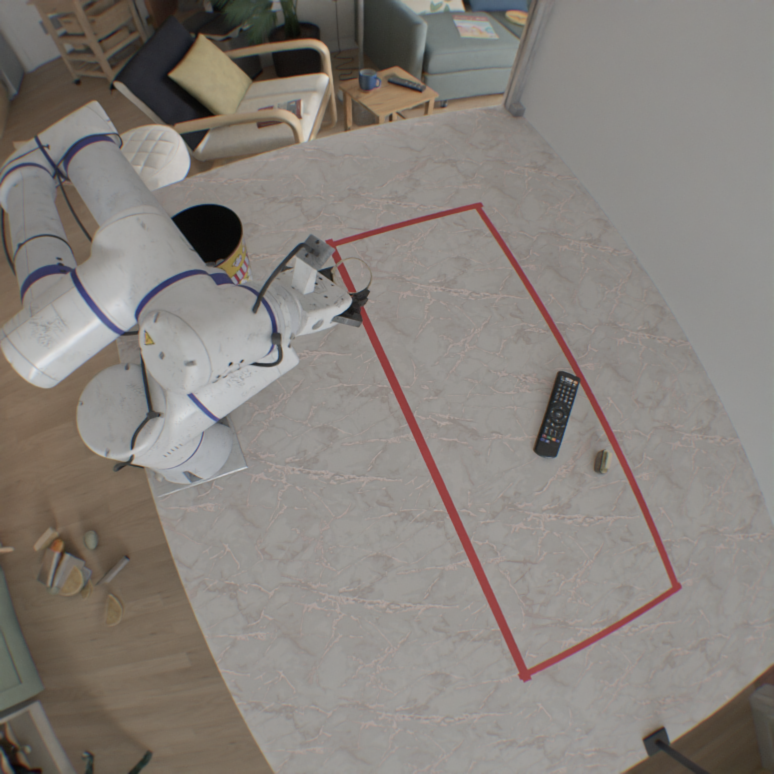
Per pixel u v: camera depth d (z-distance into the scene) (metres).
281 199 1.078
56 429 1.633
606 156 0.989
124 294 0.429
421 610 0.781
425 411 0.910
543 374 0.943
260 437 0.883
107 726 1.233
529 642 0.760
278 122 1.674
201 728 1.272
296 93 1.767
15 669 1.158
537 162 1.153
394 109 1.739
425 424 0.901
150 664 1.349
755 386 0.812
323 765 0.663
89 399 0.601
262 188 1.090
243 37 2.030
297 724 0.694
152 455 0.627
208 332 0.423
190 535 0.813
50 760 1.066
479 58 1.951
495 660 0.748
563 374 0.922
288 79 1.817
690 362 0.964
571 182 1.133
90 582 1.428
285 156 1.131
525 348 0.961
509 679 0.734
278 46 1.670
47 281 0.433
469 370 0.941
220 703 1.316
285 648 0.748
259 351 0.495
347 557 0.812
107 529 1.514
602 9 0.724
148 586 1.453
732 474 0.874
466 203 1.088
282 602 0.779
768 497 0.837
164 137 1.396
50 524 1.502
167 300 0.425
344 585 0.794
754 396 0.822
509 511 0.847
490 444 0.891
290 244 1.032
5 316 1.800
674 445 0.896
